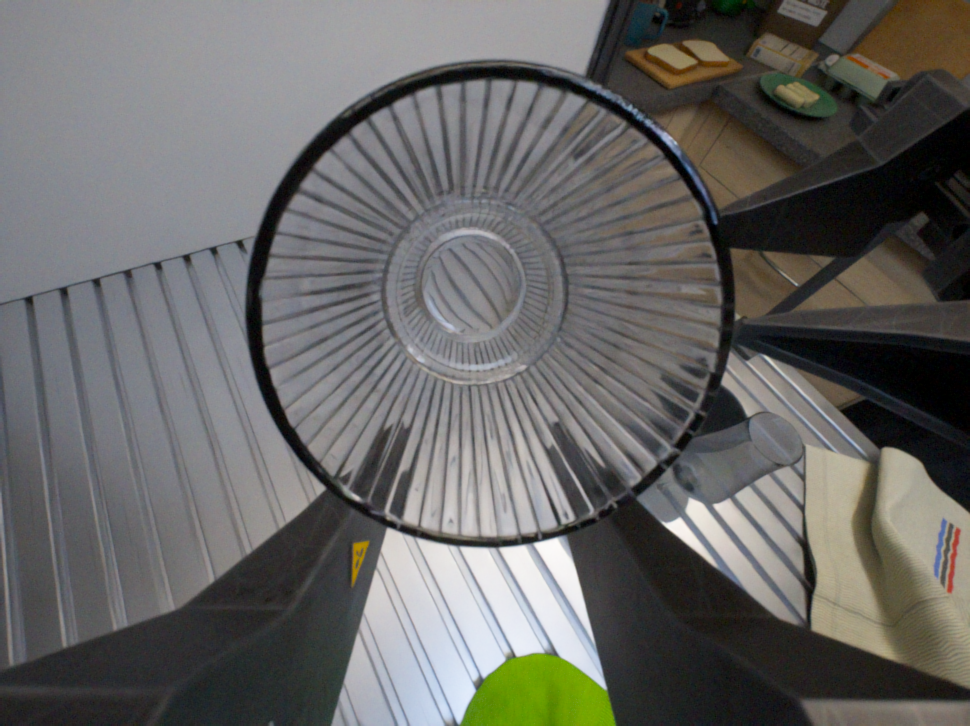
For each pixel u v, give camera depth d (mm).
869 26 1182
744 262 1186
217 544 396
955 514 514
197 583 378
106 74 386
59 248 481
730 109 1034
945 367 123
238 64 433
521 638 389
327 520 76
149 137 442
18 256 466
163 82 412
